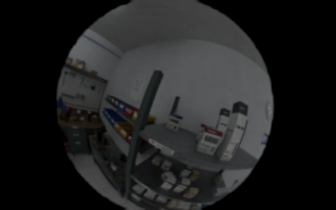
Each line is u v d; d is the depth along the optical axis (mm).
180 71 712
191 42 715
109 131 1103
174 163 514
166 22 504
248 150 242
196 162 165
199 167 468
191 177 314
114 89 1214
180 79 698
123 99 1011
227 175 273
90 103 1116
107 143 824
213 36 466
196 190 157
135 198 236
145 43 1076
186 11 230
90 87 1020
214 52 571
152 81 275
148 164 419
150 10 269
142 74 930
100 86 1281
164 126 477
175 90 701
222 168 117
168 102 710
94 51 711
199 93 605
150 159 489
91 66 850
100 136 731
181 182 213
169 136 319
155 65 866
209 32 437
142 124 272
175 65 748
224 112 330
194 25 434
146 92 277
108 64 1263
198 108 590
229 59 481
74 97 630
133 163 273
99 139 725
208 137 222
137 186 309
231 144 152
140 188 296
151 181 259
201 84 607
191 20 364
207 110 555
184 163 538
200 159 166
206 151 213
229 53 475
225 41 413
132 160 261
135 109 767
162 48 891
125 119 923
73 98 591
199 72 628
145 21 496
